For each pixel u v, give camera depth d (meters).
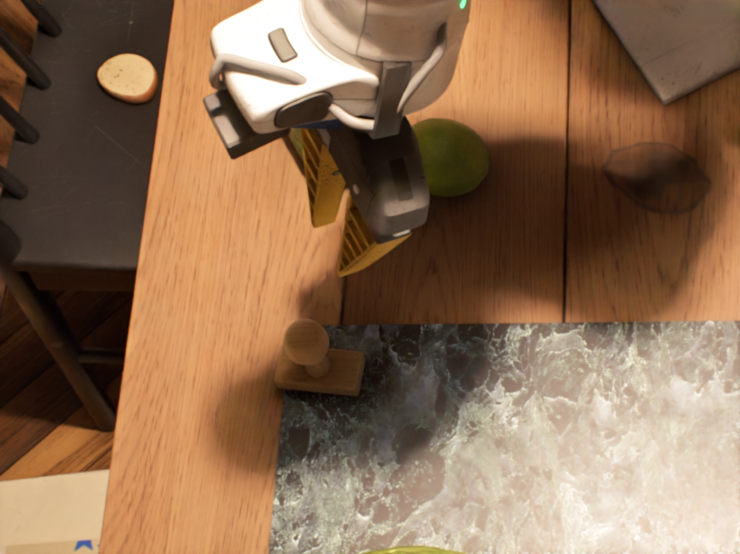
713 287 1.248
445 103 1.352
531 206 1.301
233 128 0.947
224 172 1.357
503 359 1.249
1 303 2.216
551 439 1.216
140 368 1.294
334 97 0.919
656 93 1.321
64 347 1.888
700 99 1.317
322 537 1.212
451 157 1.270
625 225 1.281
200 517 1.234
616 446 1.206
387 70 0.900
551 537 1.185
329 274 1.303
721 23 1.333
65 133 1.758
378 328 1.275
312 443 1.244
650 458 1.199
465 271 1.286
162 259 1.332
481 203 1.309
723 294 1.244
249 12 0.934
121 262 1.681
